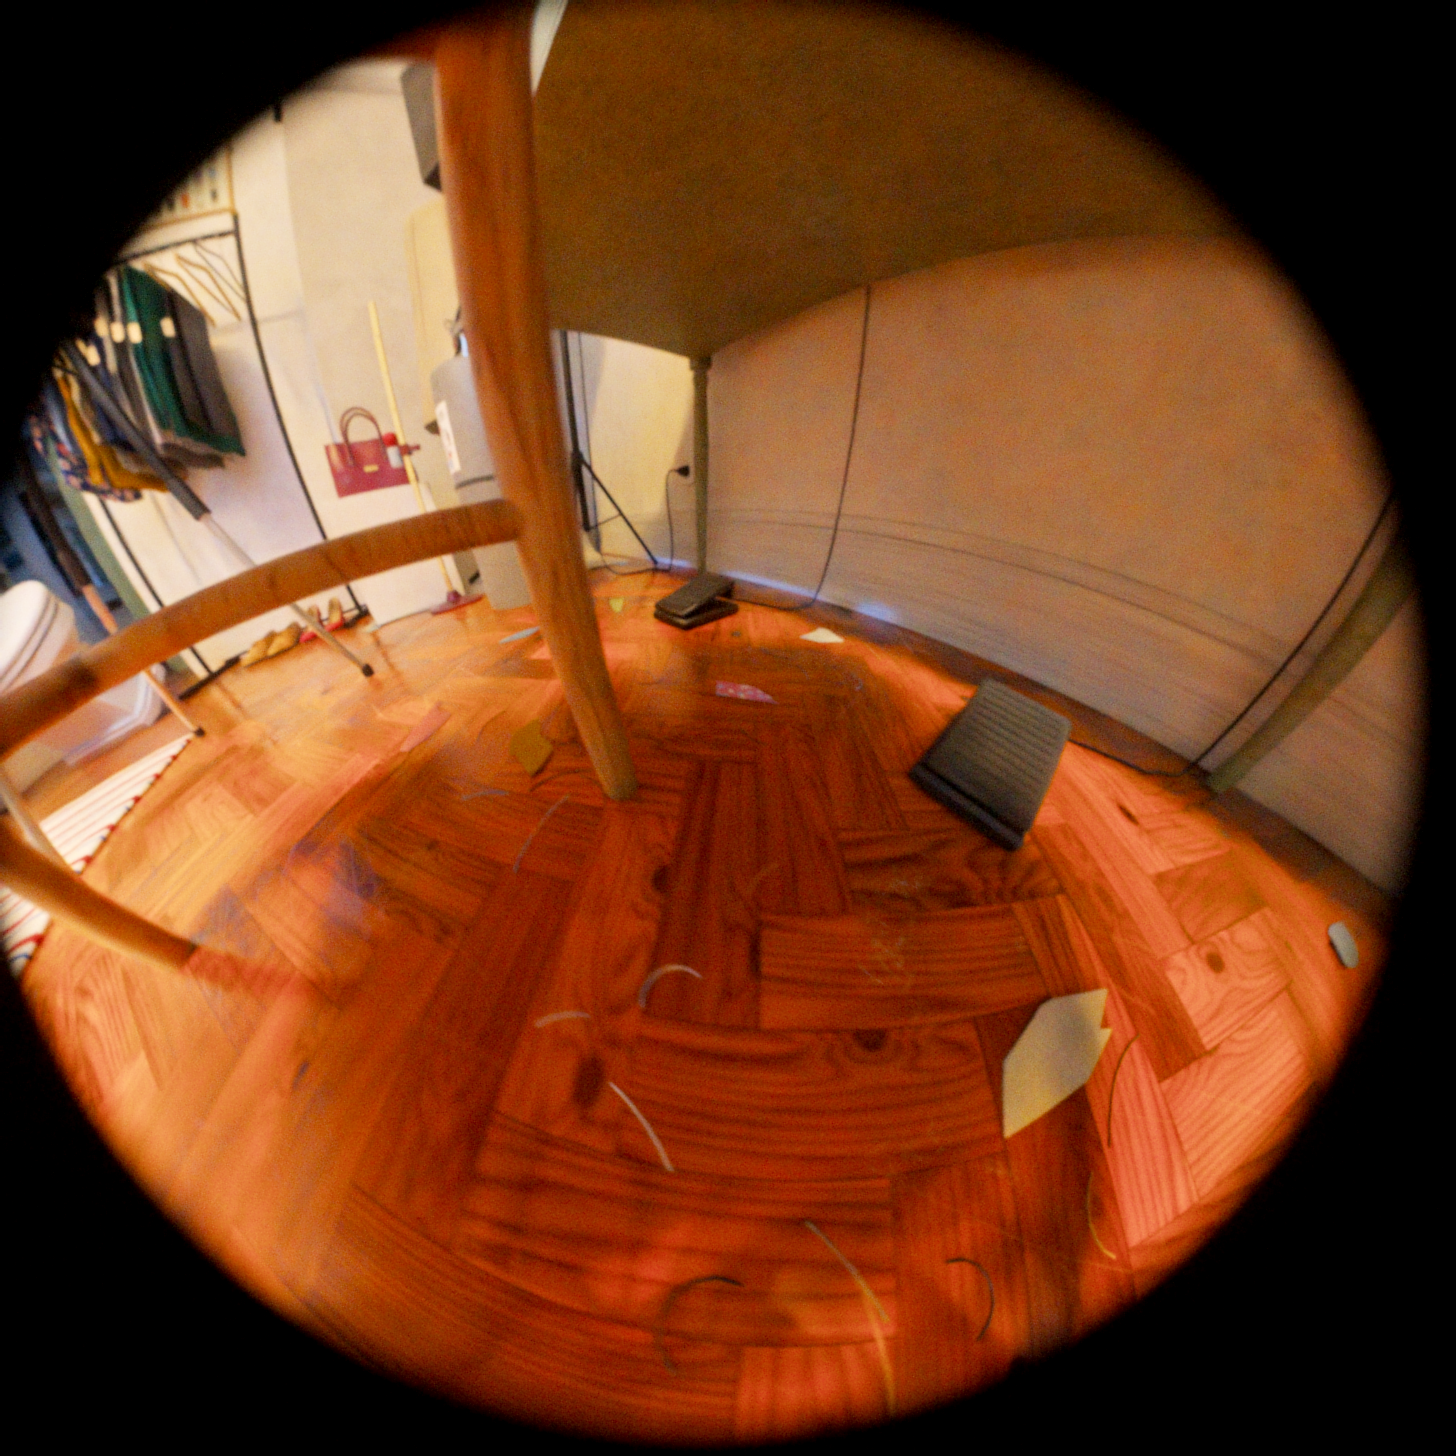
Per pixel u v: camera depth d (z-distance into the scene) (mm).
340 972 98
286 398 457
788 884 166
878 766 243
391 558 77
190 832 128
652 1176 58
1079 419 191
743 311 347
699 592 523
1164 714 214
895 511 470
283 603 62
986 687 229
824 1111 75
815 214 145
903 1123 64
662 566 1083
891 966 121
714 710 316
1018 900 133
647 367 760
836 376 414
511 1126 66
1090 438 192
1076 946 100
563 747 271
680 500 954
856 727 288
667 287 287
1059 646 323
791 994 117
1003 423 268
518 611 672
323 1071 57
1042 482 267
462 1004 104
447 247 320
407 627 669
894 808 206
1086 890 123
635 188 121
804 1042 99
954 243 132
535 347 63
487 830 194
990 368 239
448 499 1072
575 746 272
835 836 191
